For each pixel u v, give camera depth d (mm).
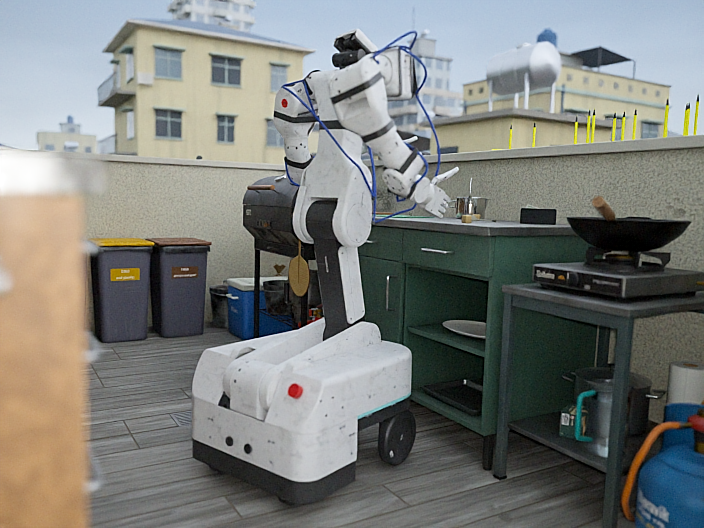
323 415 1656
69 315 543
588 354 2201
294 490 1655
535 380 2076
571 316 1683
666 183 2004
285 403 1691
